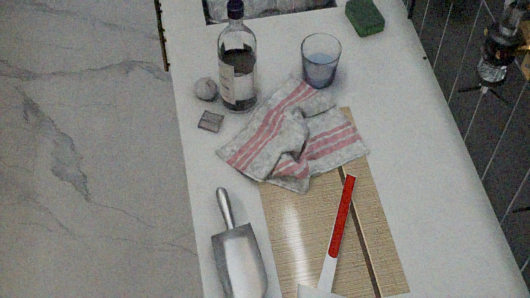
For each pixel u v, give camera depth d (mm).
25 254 2332
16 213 2422
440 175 1425
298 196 1396
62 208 2433
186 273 2290
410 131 1489
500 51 1055
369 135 1484
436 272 1301
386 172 1429
